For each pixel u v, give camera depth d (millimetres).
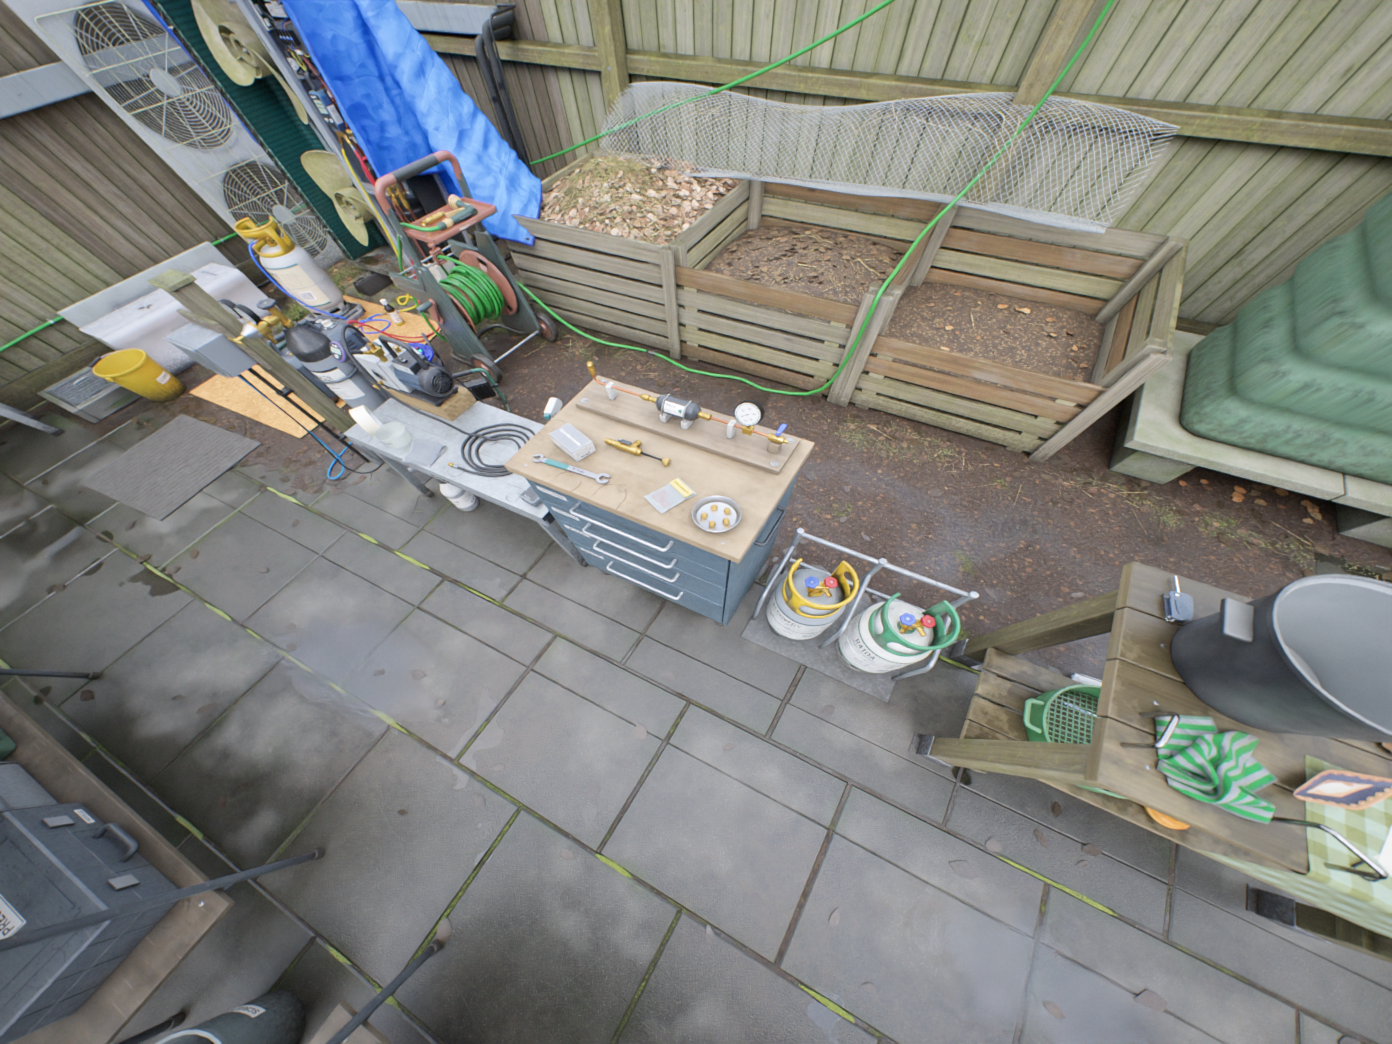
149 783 1512
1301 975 1149
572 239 2143
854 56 1888
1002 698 1285
